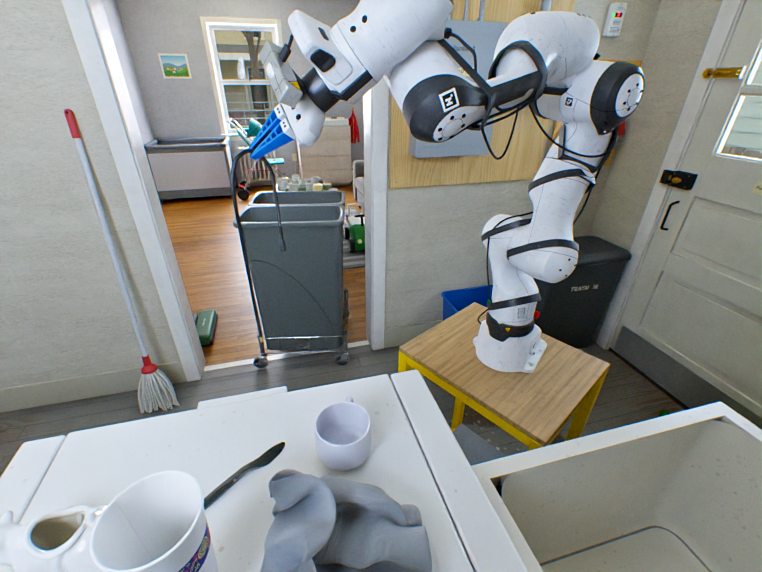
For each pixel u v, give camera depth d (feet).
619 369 6.937
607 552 2.632
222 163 16.037
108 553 1.087
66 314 5.561
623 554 2.625
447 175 6.028
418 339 3.641
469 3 4.940
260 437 1.994
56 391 6.068
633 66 2.092
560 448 2.174
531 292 2.959
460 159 5.955
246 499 1.698
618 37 5.739
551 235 2.573
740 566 2.373
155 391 5.826
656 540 2.706
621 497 2.514
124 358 6.145
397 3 1.444
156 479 1.211
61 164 4.665
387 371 6.872
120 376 6.240
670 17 5.542
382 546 1.405
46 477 1.789
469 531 1.585
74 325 5.670
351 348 7.462
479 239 6.860
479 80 1.721
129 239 5.291
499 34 4.928
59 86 4.306
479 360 3.368
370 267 6.606
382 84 5.140
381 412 2.147
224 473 1.810
